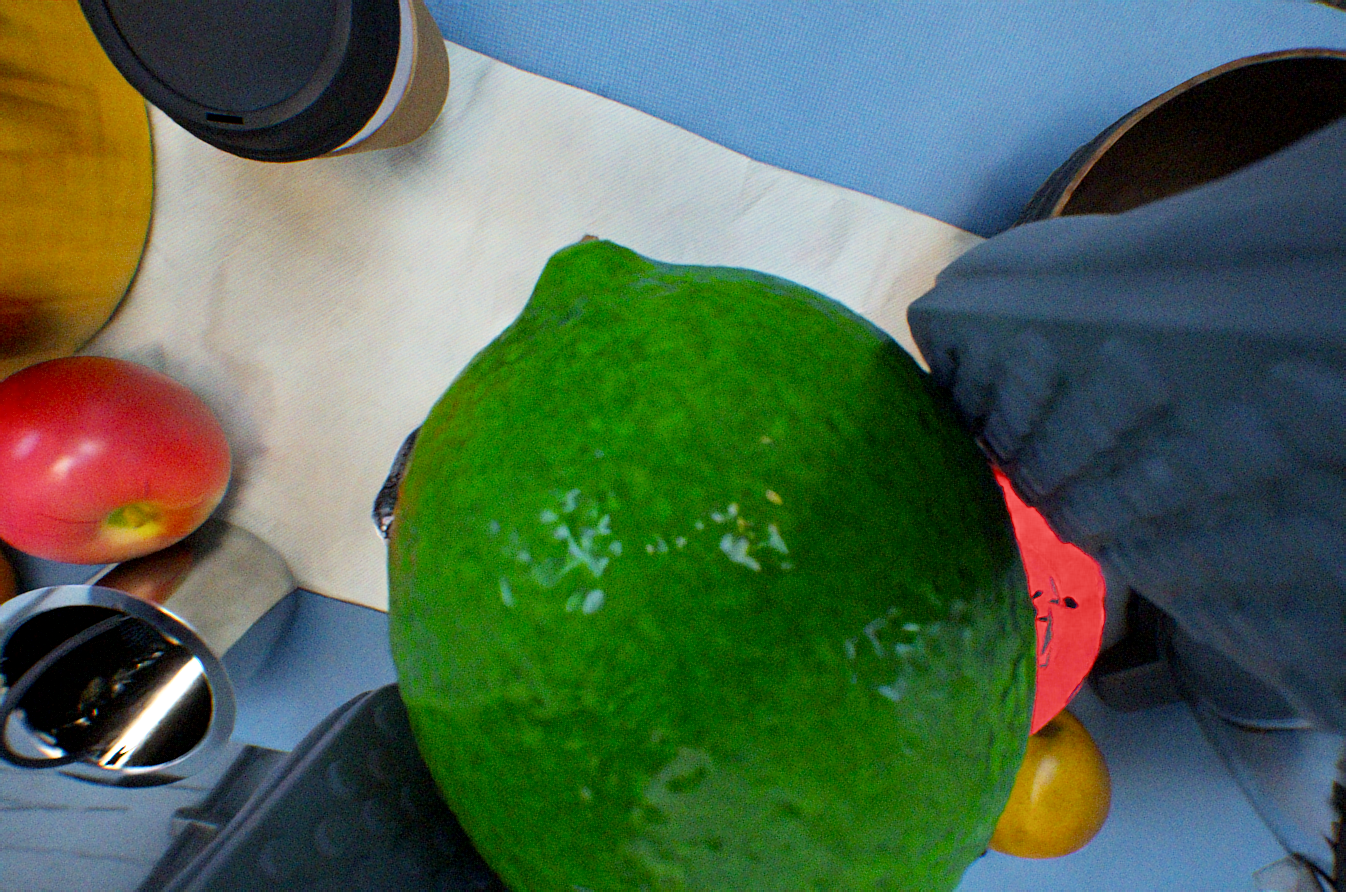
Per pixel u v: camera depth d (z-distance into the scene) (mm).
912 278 283
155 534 266
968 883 390
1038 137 270
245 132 164
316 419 300
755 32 257
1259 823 378
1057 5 256
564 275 58
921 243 279
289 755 63
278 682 343
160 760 276
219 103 164
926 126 268
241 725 351
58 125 222
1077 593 191
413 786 64
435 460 52
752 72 261
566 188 271
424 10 207
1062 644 196
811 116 266
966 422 58
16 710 265
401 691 57
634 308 51
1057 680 200
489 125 263
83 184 235
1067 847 304
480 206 273
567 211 274
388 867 58
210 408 276
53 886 583
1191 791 371
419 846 61
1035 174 274
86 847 615
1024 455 54
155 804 663
